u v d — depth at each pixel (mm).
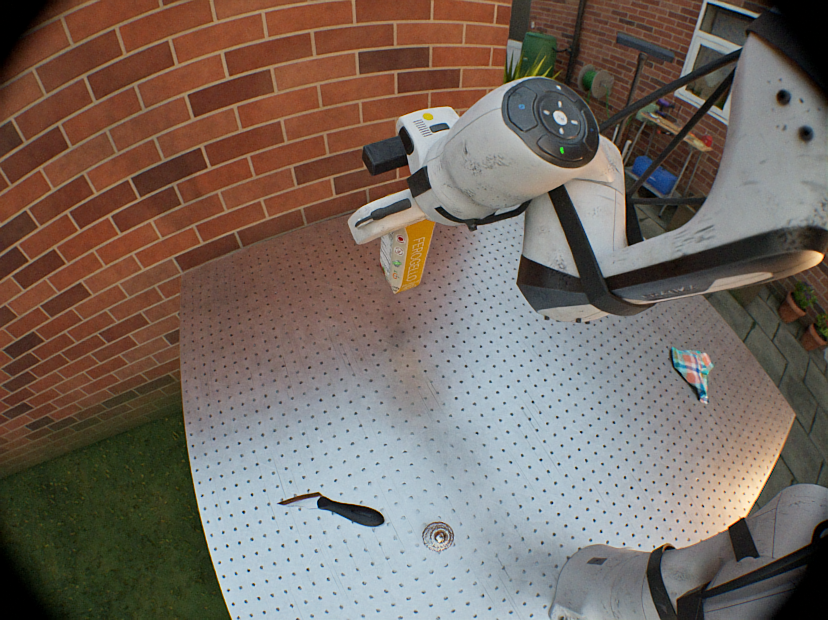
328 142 862
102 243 685
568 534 425
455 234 874
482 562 417
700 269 129
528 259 264
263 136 756
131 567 849
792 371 1406
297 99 724
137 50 423
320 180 943
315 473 501
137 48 420
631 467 485
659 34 1885
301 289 752
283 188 902
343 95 772
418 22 681
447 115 306
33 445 943
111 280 776
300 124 782
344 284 761
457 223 327
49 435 977
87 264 691
